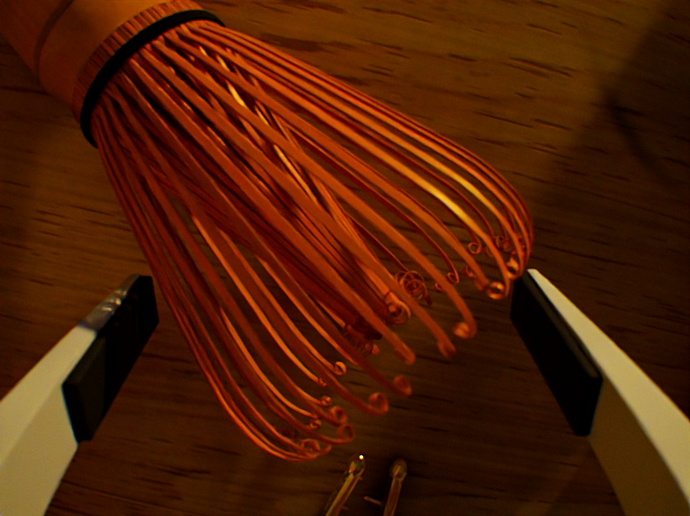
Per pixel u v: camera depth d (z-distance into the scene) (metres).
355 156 0.114
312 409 0.071
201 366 0.085
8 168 0.120
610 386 0.067
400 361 0.130
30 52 0.091
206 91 0.087
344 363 0.130
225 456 0.130
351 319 0.094
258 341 0.072
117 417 0.128
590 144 0.127
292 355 0.119
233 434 0.130
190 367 0.128
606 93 0.126
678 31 0.126
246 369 0.074
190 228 0.124
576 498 0.137
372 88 0.123
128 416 0.128
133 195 0.084
